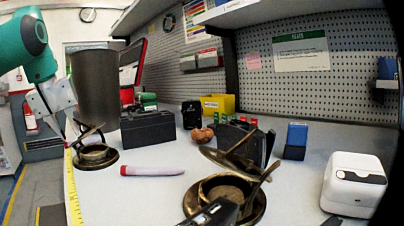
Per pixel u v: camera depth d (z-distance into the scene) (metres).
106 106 0.537
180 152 0.363
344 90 0.300
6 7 1.463
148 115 0.415
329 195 0.090
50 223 0.832
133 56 1.116
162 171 0.266
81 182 0.248
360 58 0.225
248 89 0.663
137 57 1.057
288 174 0.197
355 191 0.060
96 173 0.284
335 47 0.308
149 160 0.336
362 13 0.171
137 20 1.265
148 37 1.354
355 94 0.260
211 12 0.511
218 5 0.495
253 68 0.625
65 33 2.147
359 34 0.208
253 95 0.644
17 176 1.407
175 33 1.041
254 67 0.620
